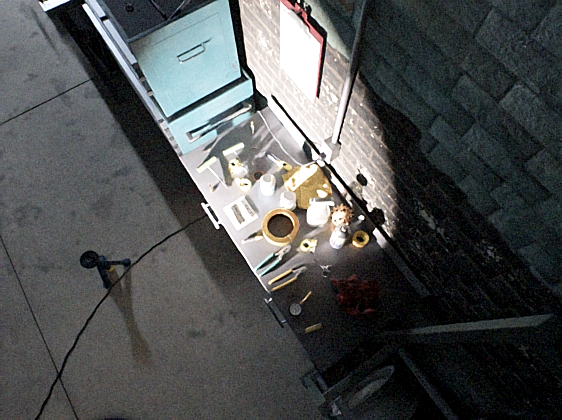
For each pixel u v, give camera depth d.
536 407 1.210
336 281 1.459
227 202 1.635
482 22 0.630
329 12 0.989
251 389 2.188
